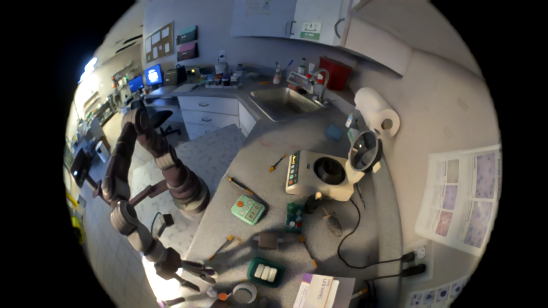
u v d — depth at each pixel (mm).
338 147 675
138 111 149
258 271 282
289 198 468
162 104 1126
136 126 151
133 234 94
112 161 94
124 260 509
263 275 277
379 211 452
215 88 1025
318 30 587
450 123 167
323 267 325
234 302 228
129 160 133
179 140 1821
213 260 300
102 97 1434
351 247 368
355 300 241
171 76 1031
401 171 401
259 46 1107
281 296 260
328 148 658
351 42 368
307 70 1235
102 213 651
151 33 713
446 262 84
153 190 376
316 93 962
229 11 762
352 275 303
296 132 705
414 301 97
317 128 756
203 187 514
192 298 199
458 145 141
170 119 2107
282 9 606
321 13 485
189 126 1318
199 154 679
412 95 341
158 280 242
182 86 1089
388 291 204
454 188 138
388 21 169
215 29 935
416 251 206
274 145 623
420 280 130
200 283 242
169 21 672
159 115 1487
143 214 399
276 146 621
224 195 441
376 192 513
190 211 448
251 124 924
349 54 985
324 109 927
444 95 171
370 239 385
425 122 283
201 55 1197
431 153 254
